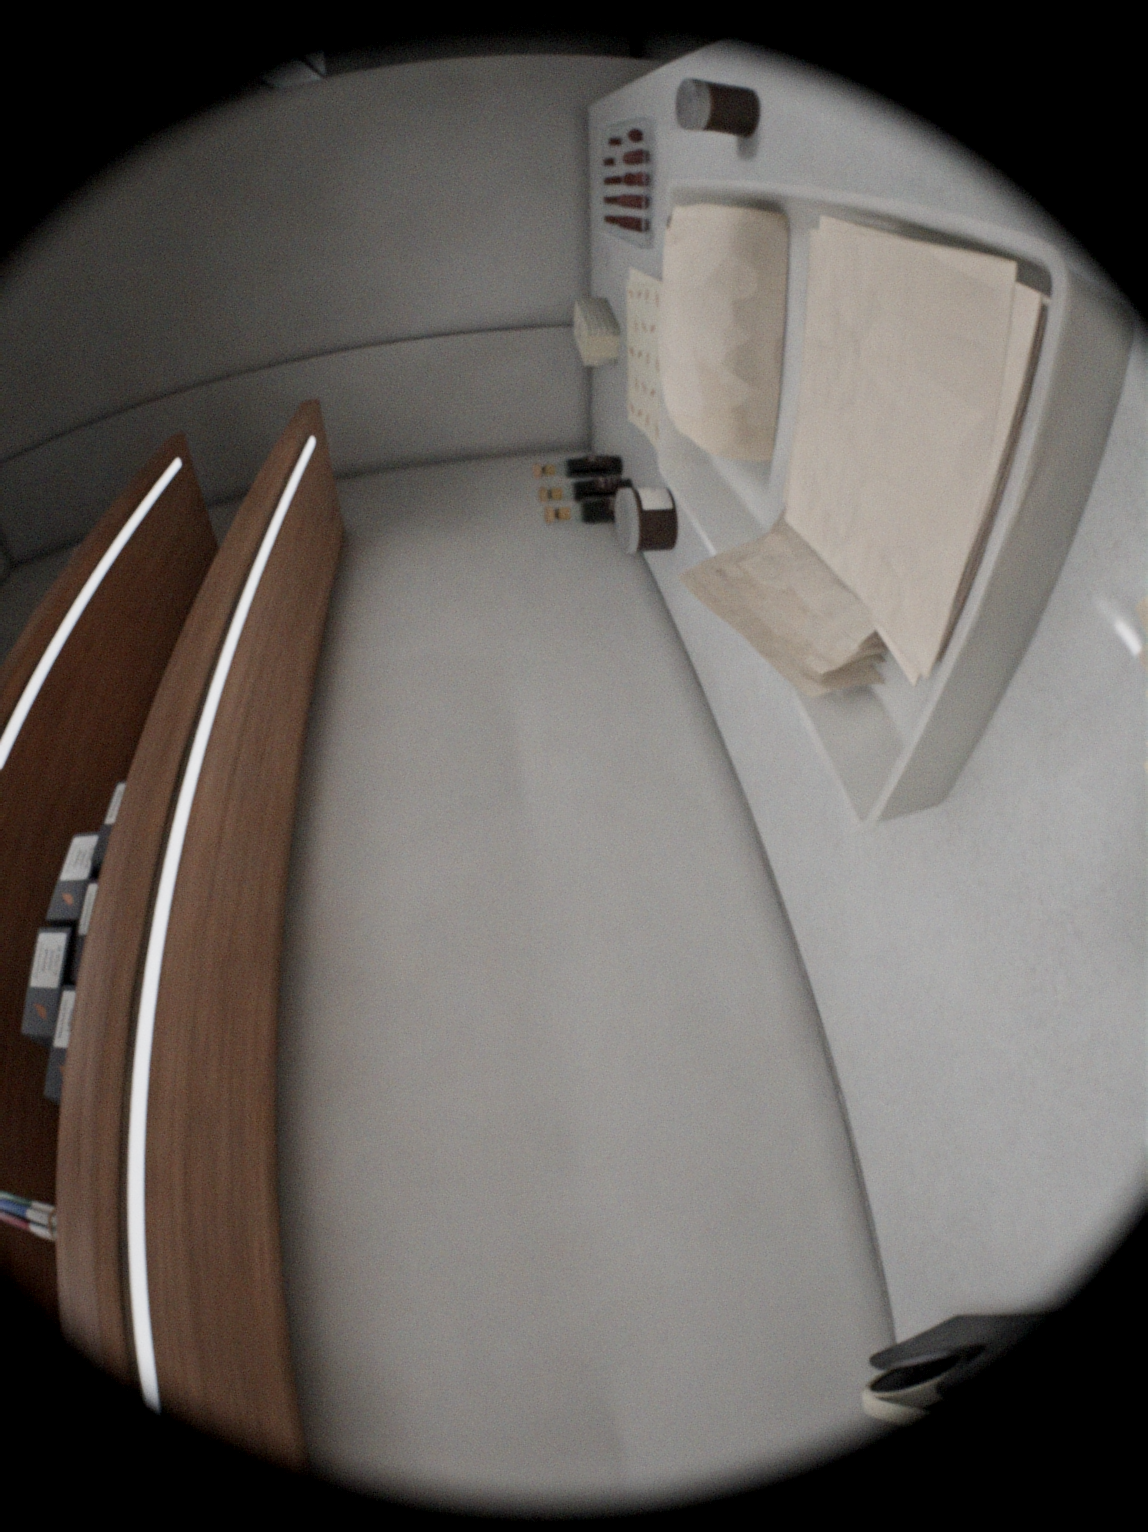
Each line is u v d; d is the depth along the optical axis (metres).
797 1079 0.654
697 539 0.964
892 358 0.314
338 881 0.843
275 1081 0.658
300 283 1.228
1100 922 0.276
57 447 1.346
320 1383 0.428
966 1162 0.387
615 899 0.819
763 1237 0.539
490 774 0.954
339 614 1.220
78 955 0.503
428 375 1.472
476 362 1.464
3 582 1.519
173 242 1.041
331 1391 0.423
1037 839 0.339
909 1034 0.500
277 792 0.845
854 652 0.490
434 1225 0.565
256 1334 0.403
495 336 1.415
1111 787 0.268
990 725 0.381
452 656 1.124
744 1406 0.405
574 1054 0.692
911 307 0.275
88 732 0.827
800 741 0.710
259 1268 0.468
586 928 0.794
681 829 0.883
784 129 0.384
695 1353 0.457
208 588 0.706
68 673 0.776
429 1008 0.731
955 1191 0.394
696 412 0.629
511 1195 0.588
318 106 0.858
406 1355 0.462
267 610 0.858
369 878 0.846
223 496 1.616
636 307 1.003
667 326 0.594
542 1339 0.479
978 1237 0.346
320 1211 0.568
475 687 1.071
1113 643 0.254
